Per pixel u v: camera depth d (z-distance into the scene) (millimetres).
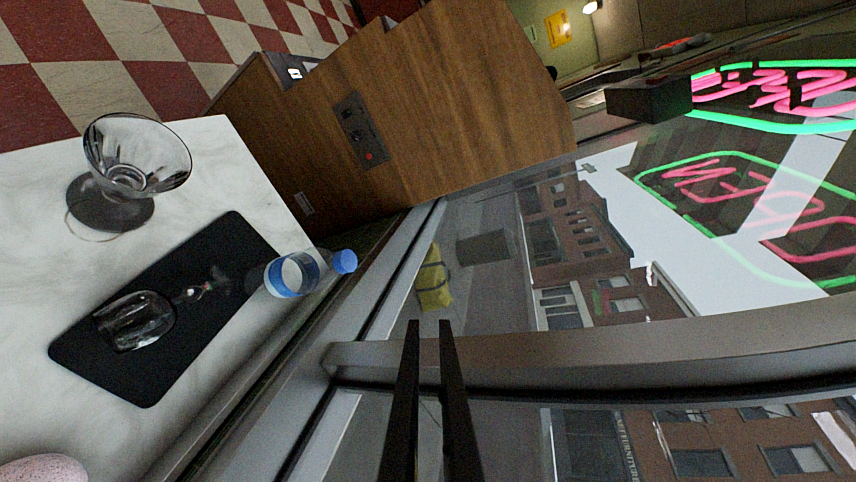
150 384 262
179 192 337
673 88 347
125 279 268
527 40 482
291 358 361
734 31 1060
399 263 644
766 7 913
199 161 369
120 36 937
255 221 429
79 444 202
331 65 621
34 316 200
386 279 576
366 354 344
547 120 546
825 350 132
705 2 1249
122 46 941
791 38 588
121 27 944
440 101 593
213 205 374
